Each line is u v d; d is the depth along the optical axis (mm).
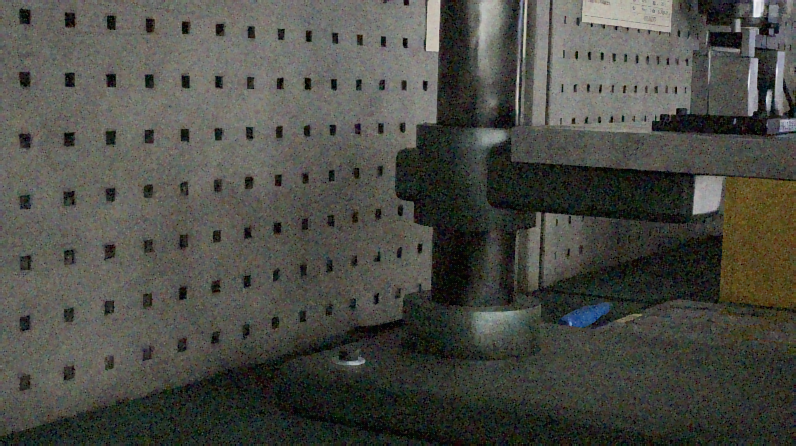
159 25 928
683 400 827
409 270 1252
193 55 962
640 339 1019
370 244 1189
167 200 950
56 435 839
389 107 1198
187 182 969
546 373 891
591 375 889
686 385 868
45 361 861
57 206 859
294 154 1079
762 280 1412
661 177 854
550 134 810
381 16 1174
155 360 953
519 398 820
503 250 944
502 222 924
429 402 844
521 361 927
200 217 983
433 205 933
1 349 828
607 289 1493
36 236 846
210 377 1008
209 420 886
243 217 1028
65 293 872
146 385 947
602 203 876
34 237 844
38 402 859
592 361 934
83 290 886
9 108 818
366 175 1174
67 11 853
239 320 1034
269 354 1071
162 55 934
